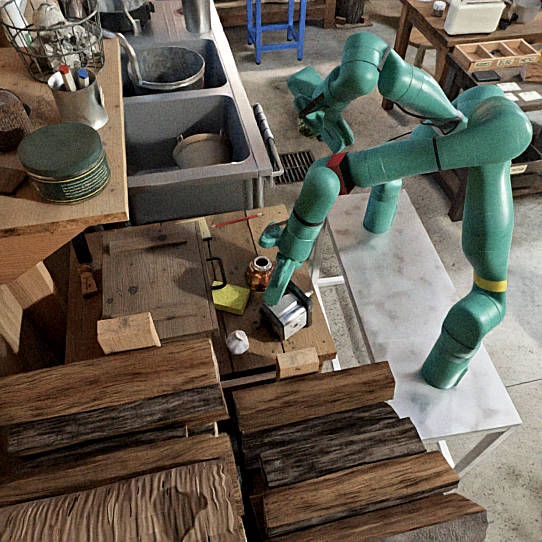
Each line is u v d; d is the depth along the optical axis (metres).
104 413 0.750
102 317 1.012
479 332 1.001
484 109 0.781
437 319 1.375
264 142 1.690
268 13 3.897
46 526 0.465
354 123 3.207
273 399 0.976
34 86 0.870
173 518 0.470
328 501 0.782
